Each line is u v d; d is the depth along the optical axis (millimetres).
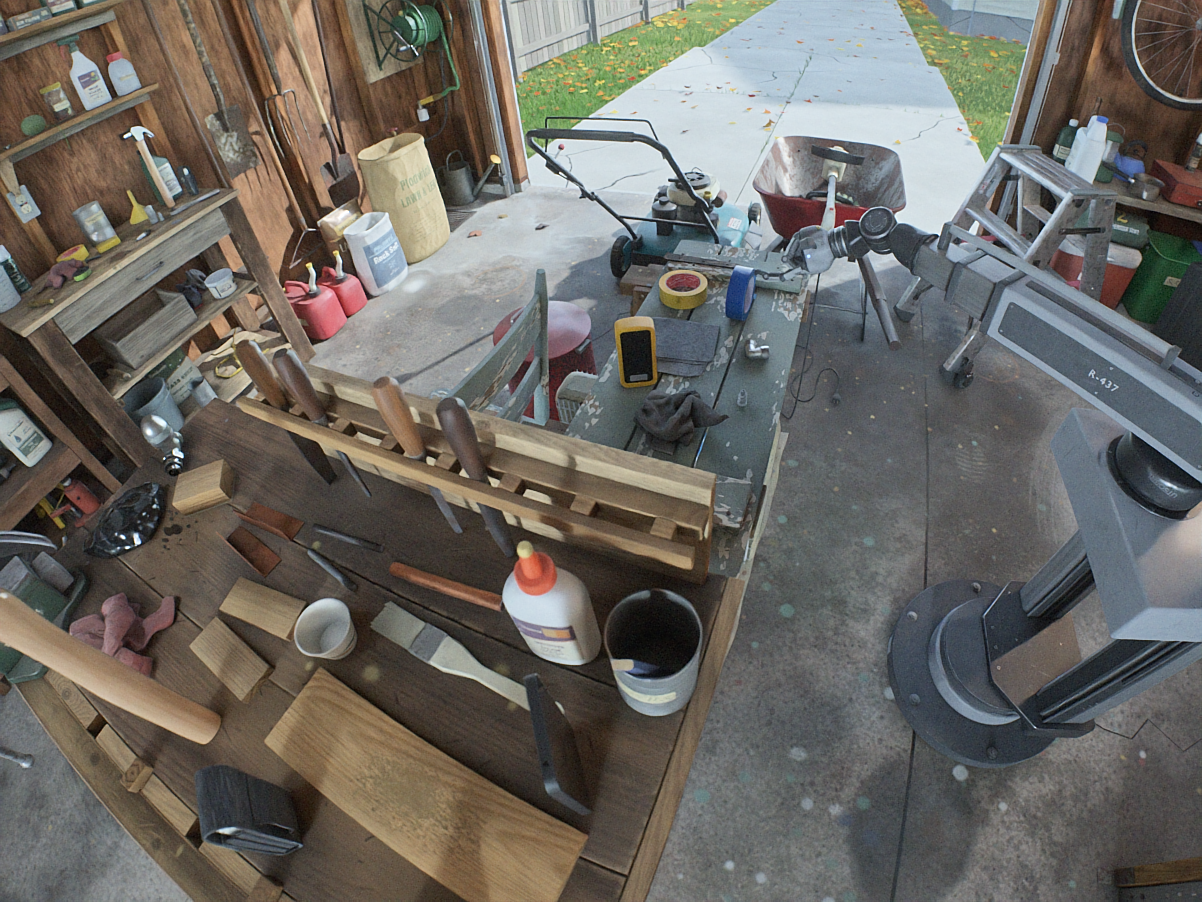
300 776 405
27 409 1390
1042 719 928
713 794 1036
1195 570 519
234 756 413
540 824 369
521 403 1036
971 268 782
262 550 589
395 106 3024
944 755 1032
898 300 2322
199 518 628
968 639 1101
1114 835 824
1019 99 2091
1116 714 1013
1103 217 1477
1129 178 1797
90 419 1638
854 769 1041
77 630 466
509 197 3405
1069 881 783
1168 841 782
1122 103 1932
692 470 443
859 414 1838
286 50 2247
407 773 398
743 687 1210
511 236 2987
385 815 371
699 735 433
